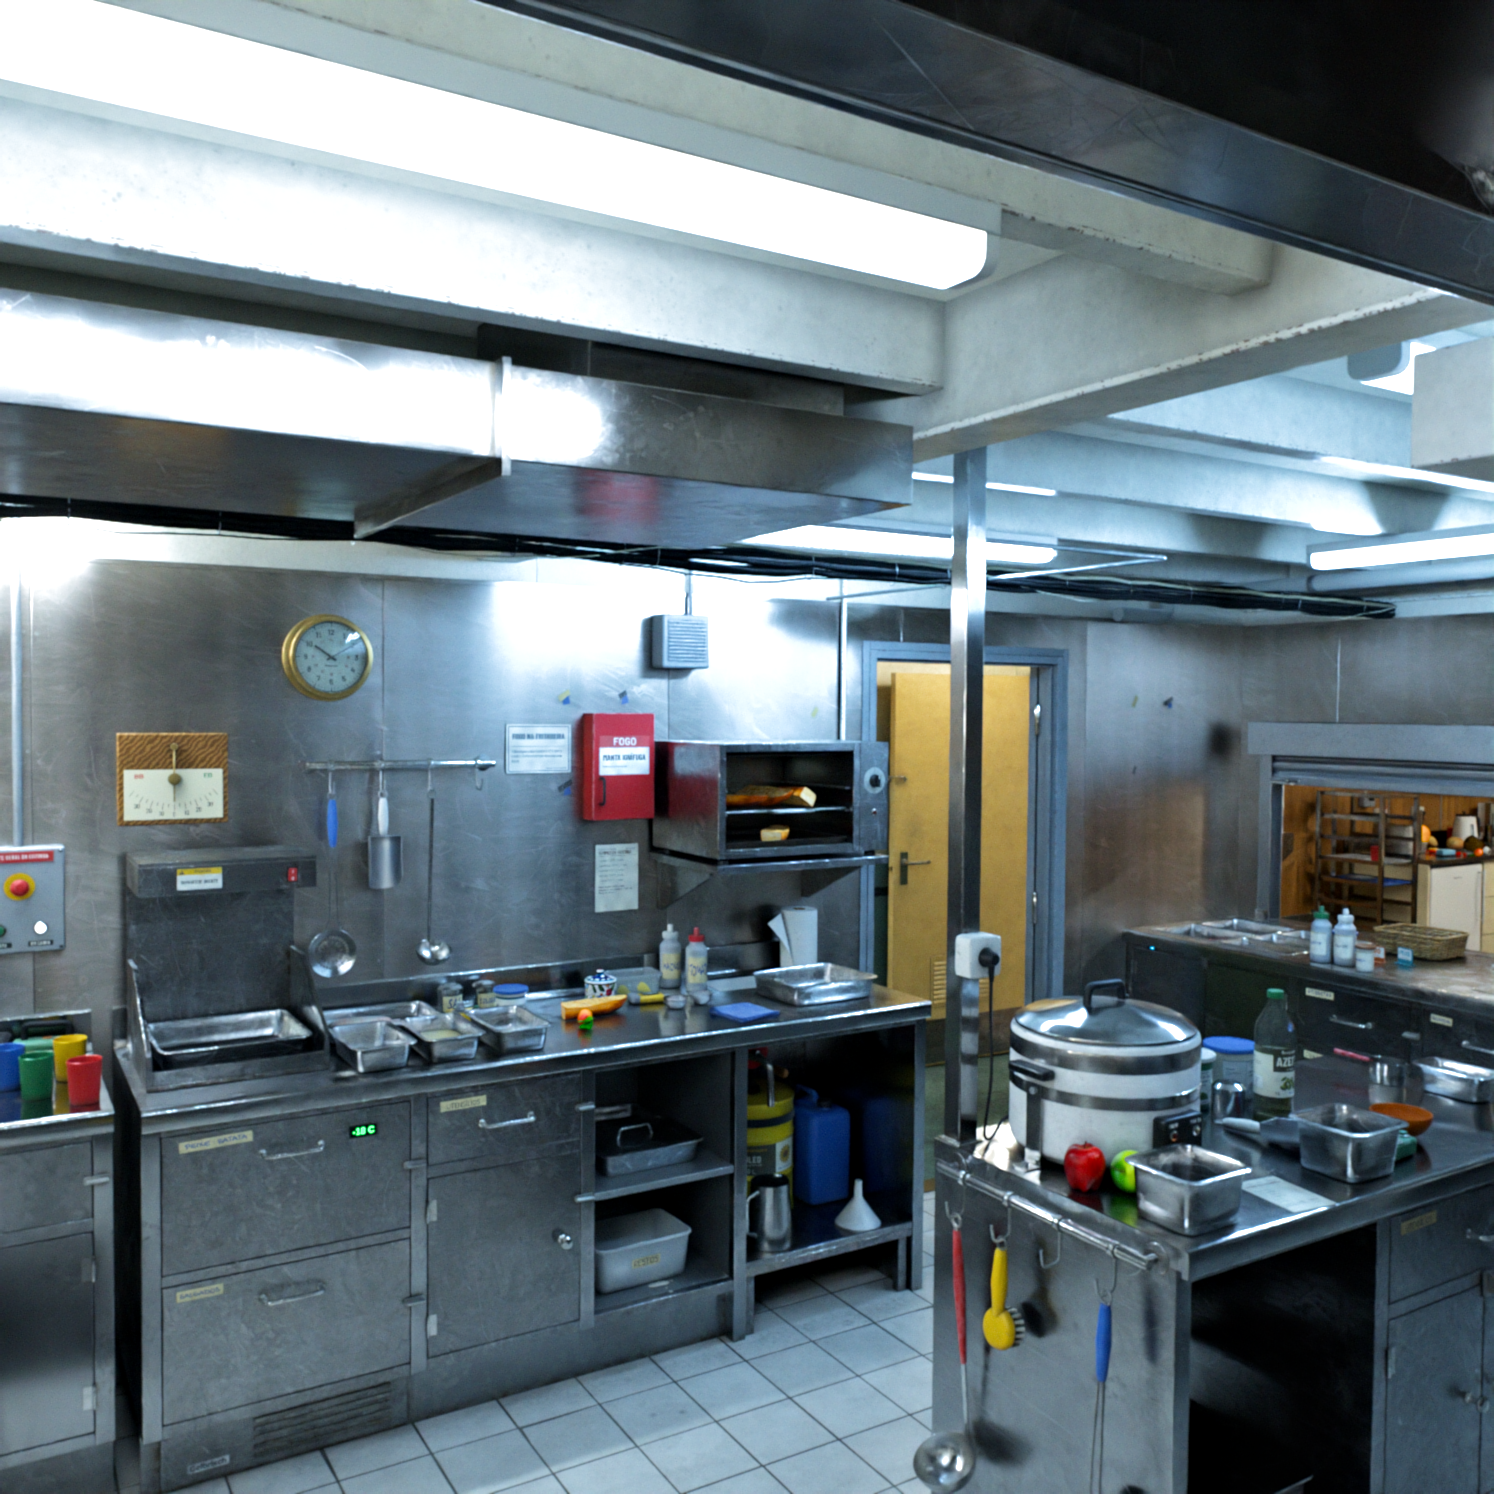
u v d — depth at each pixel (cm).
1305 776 536.1
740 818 426.9
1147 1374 220.2
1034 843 516.2
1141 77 31.2
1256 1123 269.3
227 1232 292.6
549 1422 322.5
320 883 361.5
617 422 167.8
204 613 343.7
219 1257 291.9
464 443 157.4
